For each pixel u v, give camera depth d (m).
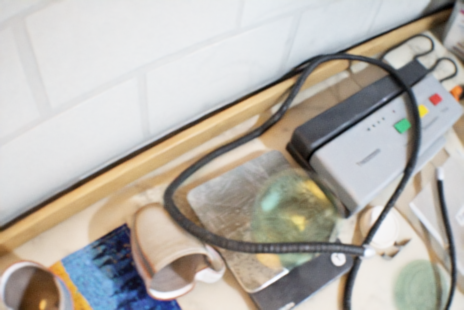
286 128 0.649
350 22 0.675
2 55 0.299
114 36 0.379
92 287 0.480
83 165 0.516
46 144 0.434
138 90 0.474
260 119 0.652
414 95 0.624
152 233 0.442
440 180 0.584
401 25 0.845
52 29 0.319
